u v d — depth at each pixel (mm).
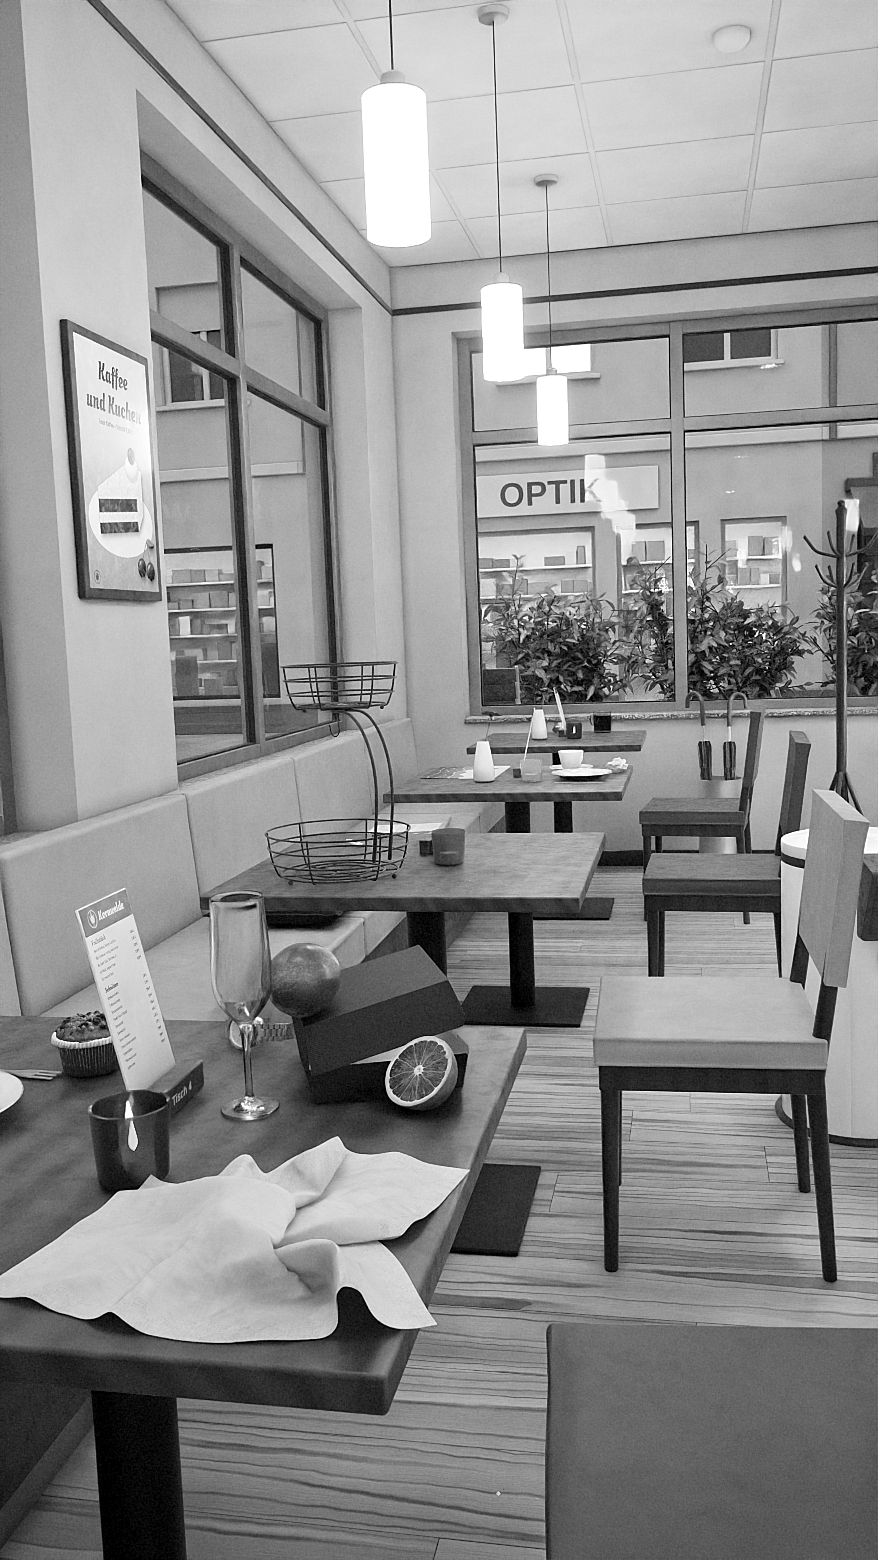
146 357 3418
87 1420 1935
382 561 6023
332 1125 1196
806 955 2595
